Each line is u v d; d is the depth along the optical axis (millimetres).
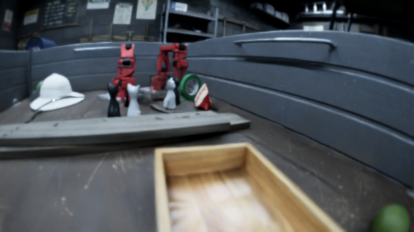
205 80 938
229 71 735
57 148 217
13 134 165
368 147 247
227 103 772
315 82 385
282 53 474
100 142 262
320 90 374
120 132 277
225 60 754
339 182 213
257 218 156
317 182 225
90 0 1772
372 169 228
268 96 551
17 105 451
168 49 746
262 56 553
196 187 209
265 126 496
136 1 2196
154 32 2549
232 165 257
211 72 873
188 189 203
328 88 350
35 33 1341
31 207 94
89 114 468
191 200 184
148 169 251
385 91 202
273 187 181
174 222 147
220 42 773
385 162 196
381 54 195
